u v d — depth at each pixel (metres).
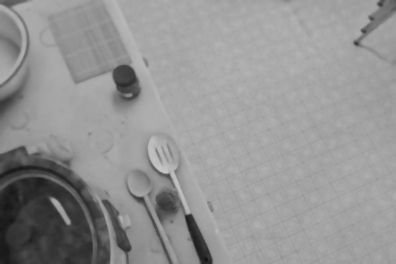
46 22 1.045
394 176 1.945
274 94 2.043
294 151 1.956
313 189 1.903
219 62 2.082
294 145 1.965
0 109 0.966
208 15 2.166
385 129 2.018
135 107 0.985
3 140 0.943
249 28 2.154
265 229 1.835
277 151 1.951
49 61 1.011
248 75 2.068
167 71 2.050
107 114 0.976
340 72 2.102
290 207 1.871
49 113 0.969
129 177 0.921
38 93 0.983
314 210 1.873
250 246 1.808
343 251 1.823
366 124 2.020
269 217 1.852
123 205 0.912
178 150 0.958
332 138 1.987
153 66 2.055
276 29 2.162
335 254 1.817
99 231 0.712
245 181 1.897
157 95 0.999
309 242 1.827
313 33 2.167
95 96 0.989
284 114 2.012
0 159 0.741
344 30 2.184
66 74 1.003
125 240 0.798
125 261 0.822
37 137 0.949
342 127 2.008
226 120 1.986
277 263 1.792
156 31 2.118
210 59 2.084
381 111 2.047
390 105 2.060
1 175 0.735
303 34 2.161
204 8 2.178
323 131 1.996
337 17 2.207
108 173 0.932
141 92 0.998
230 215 1.845
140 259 0.878
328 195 1.898
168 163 0.944
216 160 1.921
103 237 0.709
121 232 0.791
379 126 2.021
